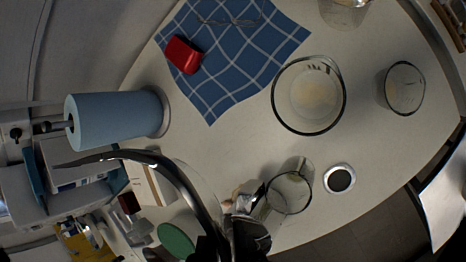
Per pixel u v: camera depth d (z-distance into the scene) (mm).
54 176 377
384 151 272
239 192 317
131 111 404
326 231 329
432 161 716
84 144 312
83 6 304
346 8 195
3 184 271
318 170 337
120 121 377
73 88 471
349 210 306
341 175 315
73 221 489
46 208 317
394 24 238
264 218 292
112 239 846
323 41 314
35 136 384
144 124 440
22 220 270
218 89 421
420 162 226
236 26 390
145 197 510
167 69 487
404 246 748
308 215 348
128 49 517
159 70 501
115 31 430
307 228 350
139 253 705
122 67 562
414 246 678
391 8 234
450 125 180
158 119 477
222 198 443
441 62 225
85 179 502
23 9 160
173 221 450
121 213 696
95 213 897
